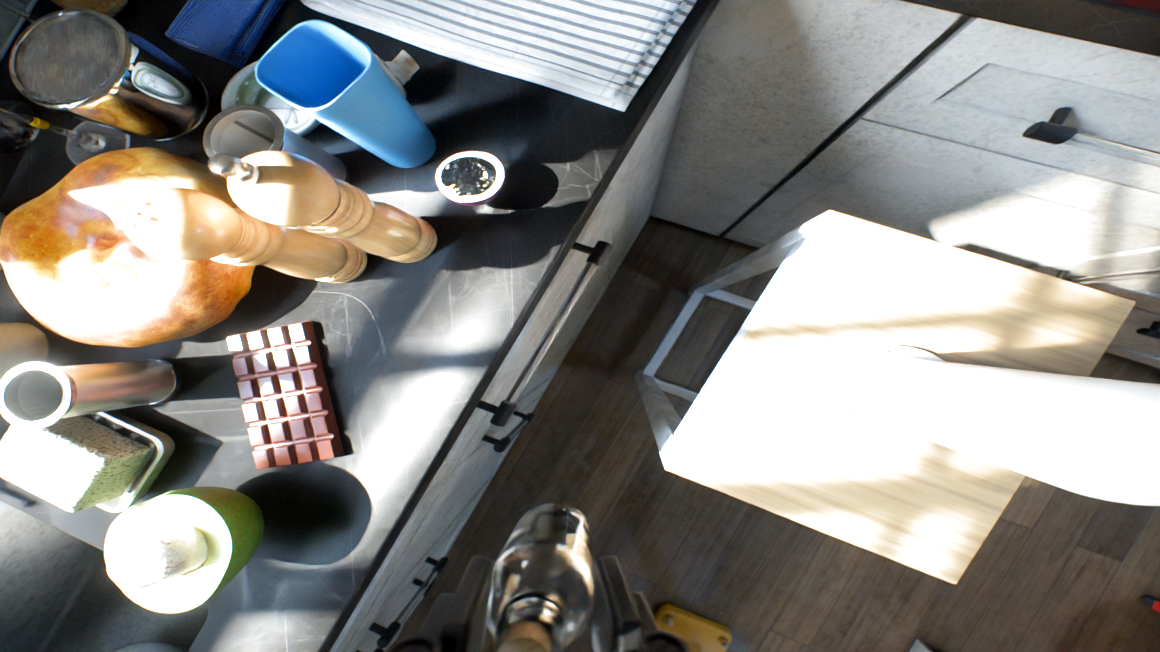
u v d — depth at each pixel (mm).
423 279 300
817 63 409
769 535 1118
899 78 412
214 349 315
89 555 580
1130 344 881
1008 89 371
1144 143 379
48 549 522
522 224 295
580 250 405
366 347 302
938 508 372
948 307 382
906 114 436
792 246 465
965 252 384
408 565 624
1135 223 493
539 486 1193
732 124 561
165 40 337
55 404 272
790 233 485
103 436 295
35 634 570
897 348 375
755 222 895
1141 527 1027
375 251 261
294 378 298
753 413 395
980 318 379
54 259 301
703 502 1142
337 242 277
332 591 293
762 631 1105
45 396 270
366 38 318
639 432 1173
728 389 399
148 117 279
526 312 298
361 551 292
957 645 1054
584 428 1190
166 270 269
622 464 1172
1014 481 367
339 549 294
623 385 1186
